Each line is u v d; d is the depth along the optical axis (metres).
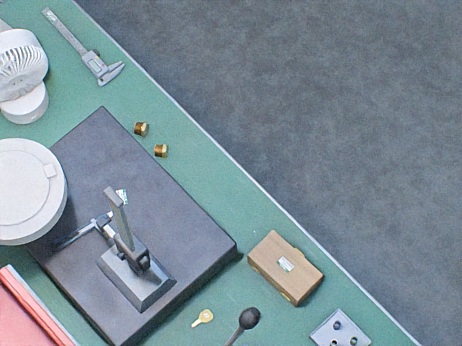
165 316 1.957
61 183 1.783
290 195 2.934
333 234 2.889
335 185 2.945
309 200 2.928
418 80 3.072
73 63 2.193
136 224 1.967
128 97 2.161
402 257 2.862
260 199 2.073
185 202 1.983
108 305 1.906
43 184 1.777
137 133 2.111
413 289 2.827
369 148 2.988
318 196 2.932
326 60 3.098
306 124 3.018
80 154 2.022
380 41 3.123
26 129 2.134
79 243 1.953
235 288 2.003
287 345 1.959
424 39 3.125
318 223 2.901
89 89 2.169
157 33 3.137
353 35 3.131
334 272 2.014
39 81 2.069
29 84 2.054
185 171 2.096
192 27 3.144
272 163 2.971
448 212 2.912
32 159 1.795
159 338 1.966
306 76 3.078
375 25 3.144
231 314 1.983
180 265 1.935
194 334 1.968
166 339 1.965
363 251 2.869
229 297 1.996
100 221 1.824
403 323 2.790
